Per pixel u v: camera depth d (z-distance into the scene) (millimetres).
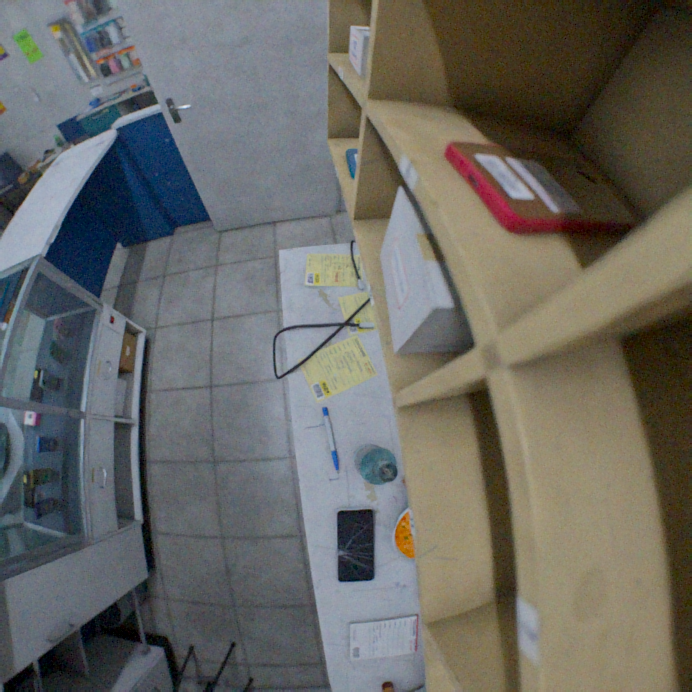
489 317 79
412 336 176
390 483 463
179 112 956
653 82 67
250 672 779
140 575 857
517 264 88
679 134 67
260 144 1257
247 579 1029
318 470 476
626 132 101
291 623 928
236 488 1224
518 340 65
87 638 650
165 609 912
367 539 413
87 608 508
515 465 66
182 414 1369
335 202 1789
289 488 1230
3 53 861
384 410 518
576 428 64
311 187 1628
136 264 1788
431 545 158
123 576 755
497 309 80
